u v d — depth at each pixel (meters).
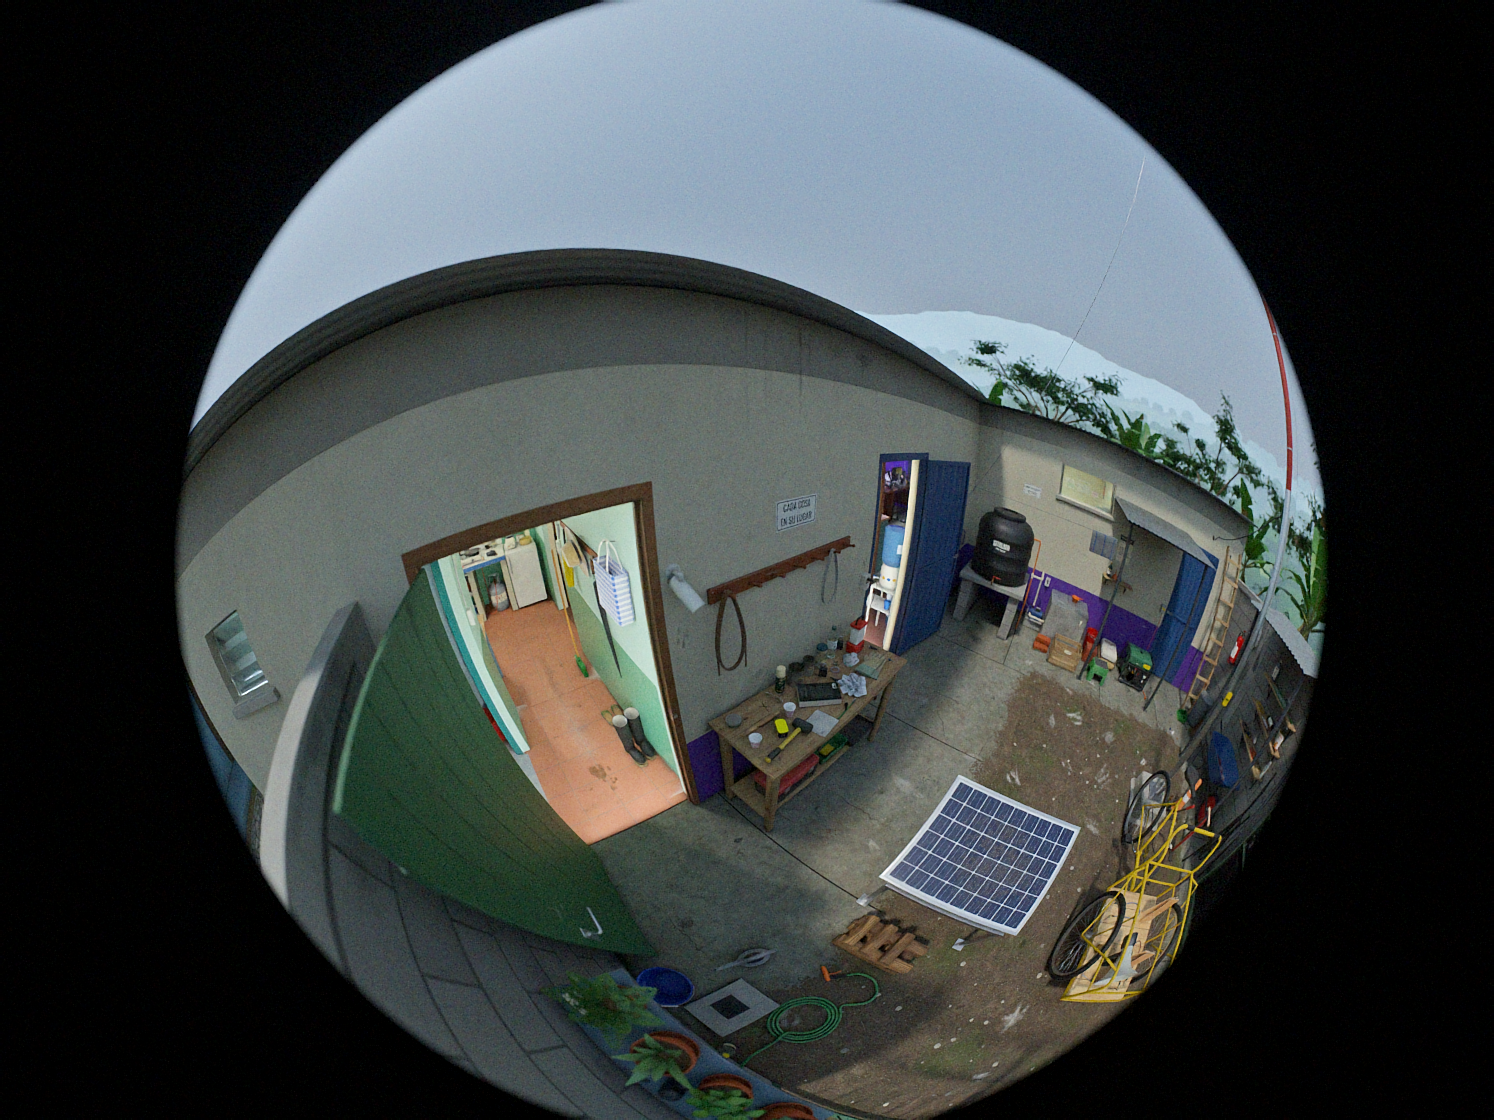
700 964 0.845
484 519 0.846
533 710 2.676
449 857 0.240
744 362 1.307
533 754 2.209
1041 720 2.292
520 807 0.811
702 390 1.235
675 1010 0.469
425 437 0.610
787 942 1.017
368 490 0.490
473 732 0.741
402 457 0.565
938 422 2.812
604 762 2.303
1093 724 1.930
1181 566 1.553
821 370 1.610
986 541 3.624
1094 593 3.034
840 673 2.150
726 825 1.893
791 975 0.769
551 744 2.359
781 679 1.953
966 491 3.249
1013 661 3.208
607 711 2.762
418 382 0.517
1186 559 1.457
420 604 0.625
